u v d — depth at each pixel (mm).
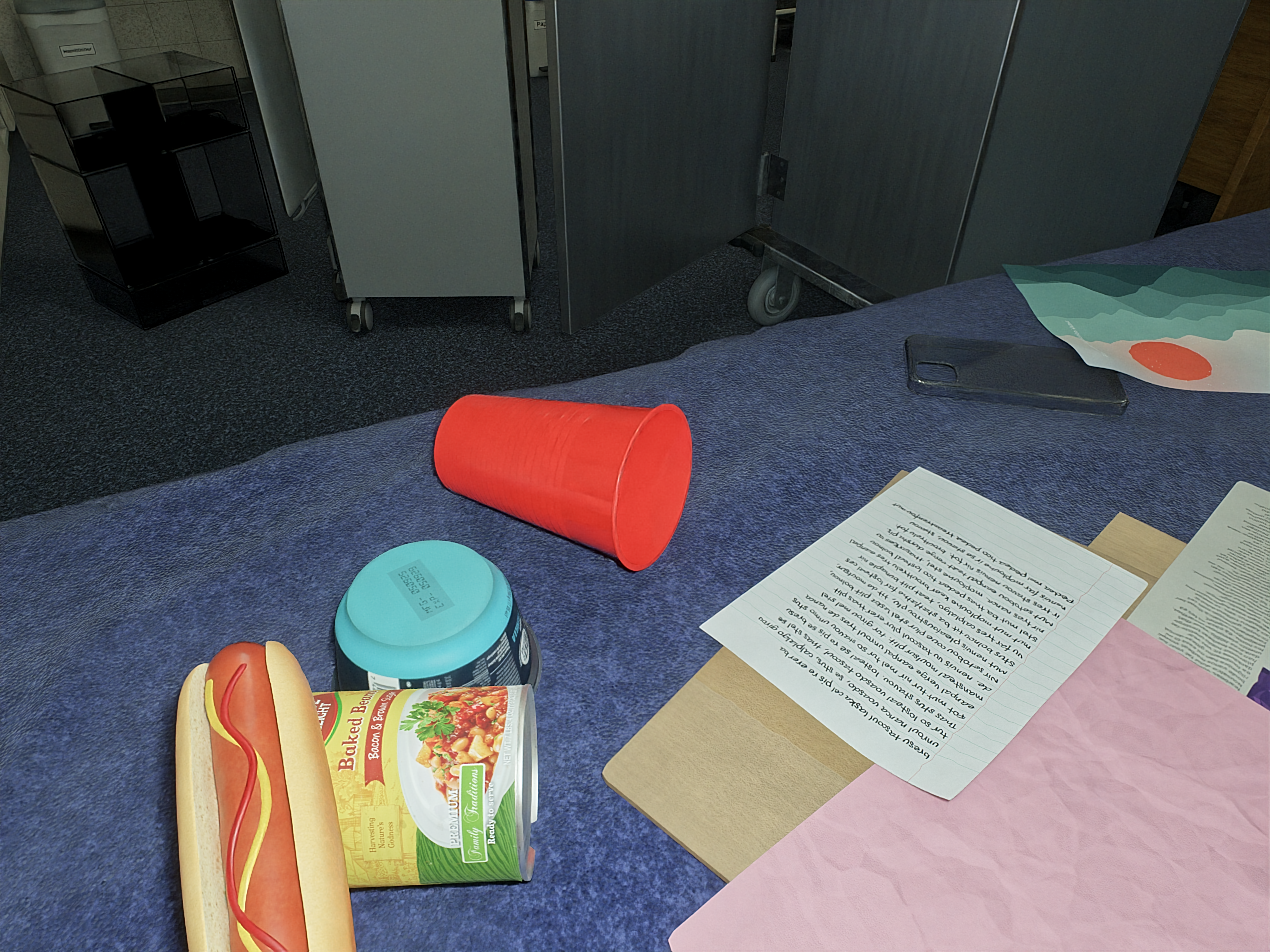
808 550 493
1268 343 697
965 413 615
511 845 307
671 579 483
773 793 371
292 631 452
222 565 485
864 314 734
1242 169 1892
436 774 307
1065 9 1335
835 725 398
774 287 1974
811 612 454
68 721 405
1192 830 358
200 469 1592
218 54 3483
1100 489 549
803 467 557
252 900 253
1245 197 1951
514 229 1859
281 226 2494
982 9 1323
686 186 1649
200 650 441
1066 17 1346
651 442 510
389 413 1741
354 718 321
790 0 4141
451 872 313
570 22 1239
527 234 1969
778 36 4539
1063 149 1531
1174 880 342
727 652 432
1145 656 431
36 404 1759
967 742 387
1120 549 499
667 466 512
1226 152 1928
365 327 1969
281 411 1744
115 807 372
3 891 343
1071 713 404
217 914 257
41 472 1582
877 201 1635
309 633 451
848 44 1570
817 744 390
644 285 1668
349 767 307
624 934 331
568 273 1464
